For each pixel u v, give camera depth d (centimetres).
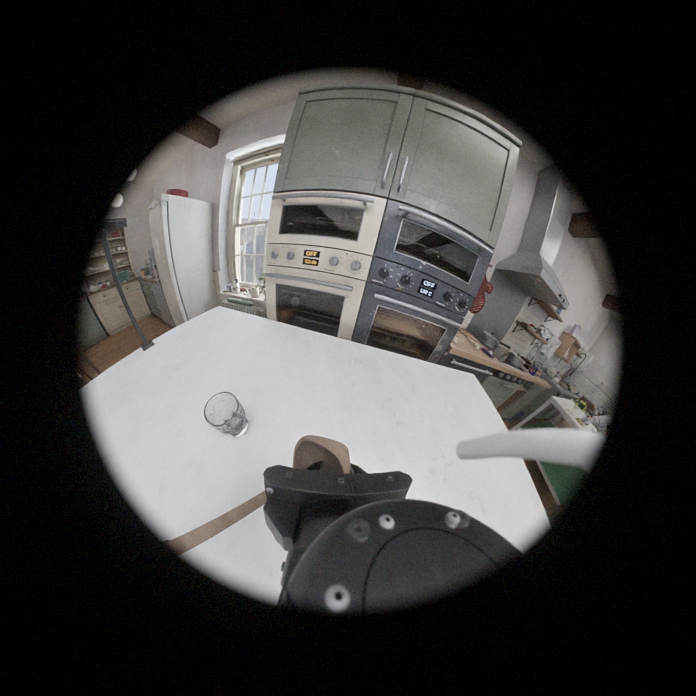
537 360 106.7
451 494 16.1
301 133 21.1
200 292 114.2
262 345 48.2
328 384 41.2
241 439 20.5
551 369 85.2
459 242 41.3
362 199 36.9
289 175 35.1
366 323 72.0
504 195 20.9
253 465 17.2
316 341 58.9
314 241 53.3
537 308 77.3
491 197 24.5
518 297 81.4
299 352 50.4
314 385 39.6
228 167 54.0
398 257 52.0
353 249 53.4
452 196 31.2
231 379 31.9
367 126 18.5
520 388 76.5
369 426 31.8
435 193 32.7
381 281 59.6
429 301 59.8
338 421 31.5
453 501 14.5
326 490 5.6
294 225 60.3
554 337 76.7
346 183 36.6
